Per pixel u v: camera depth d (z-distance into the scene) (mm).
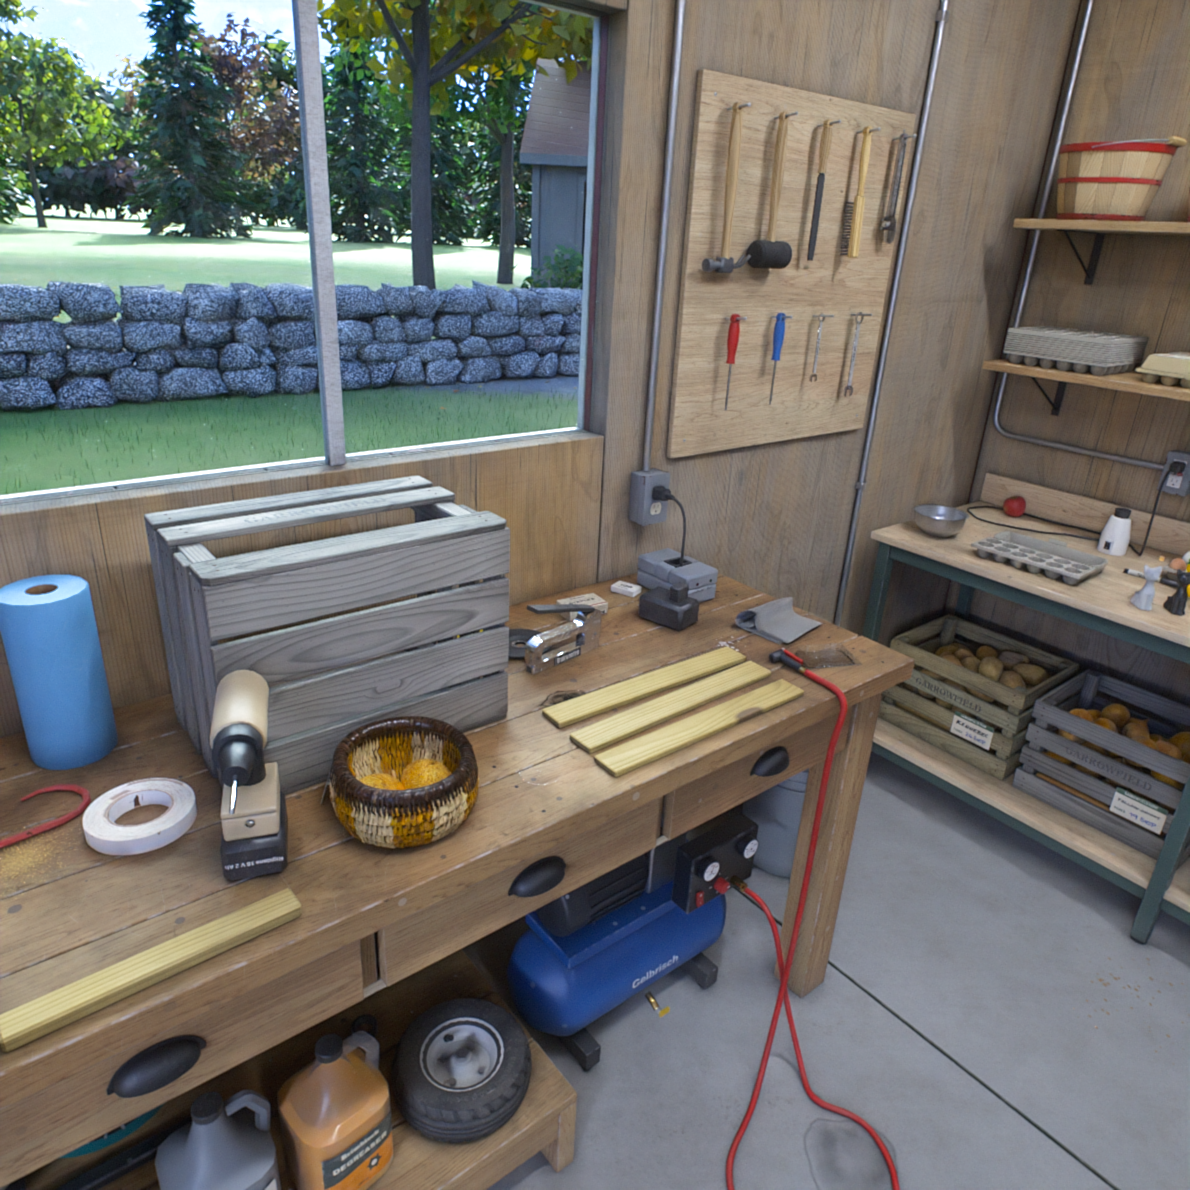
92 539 1314
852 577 2729
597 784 1285
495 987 2021
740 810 2690
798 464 2359
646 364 1896
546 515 1860
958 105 2280
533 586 1904
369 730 1214
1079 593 2216
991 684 2561
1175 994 2101
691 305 1898
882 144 2116
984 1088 1840
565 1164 1638
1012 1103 1810
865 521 2668
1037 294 2724
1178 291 2427
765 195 1928
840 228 2121
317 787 1247
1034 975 2134
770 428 2206
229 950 963
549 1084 1594
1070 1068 1895
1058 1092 1839
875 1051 1911
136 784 1192
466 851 1133
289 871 1083
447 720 1365
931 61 2144
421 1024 1605
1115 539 2497
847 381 2301
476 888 1202
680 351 1923
